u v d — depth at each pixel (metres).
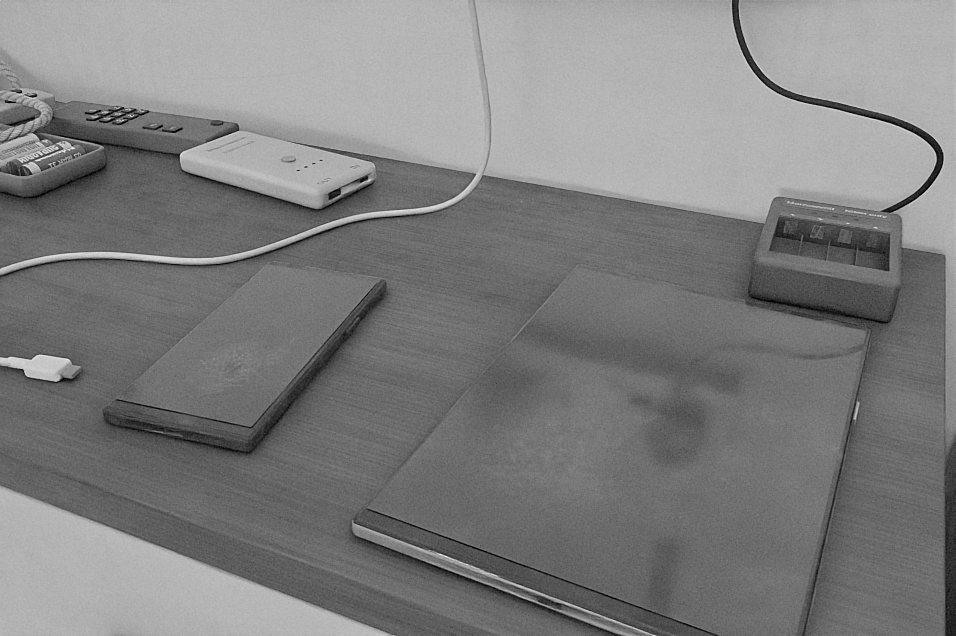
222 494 0.365
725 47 0.575
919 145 0.555
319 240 0.572
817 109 0.569
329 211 0.611
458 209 0.616
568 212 0.614
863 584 0.327
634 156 0.633
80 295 0.507
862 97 0.555
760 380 0.423
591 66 0.617
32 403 0.418
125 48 0.778
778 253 0.503
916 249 0.583
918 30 0.527
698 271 0.540
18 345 0.461
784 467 0.369
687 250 0.565
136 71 0.785
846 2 0.535
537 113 0.649
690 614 0.302
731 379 0.424
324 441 0.395
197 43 0.744
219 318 0.468
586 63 0.617
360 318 0.481
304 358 0.436
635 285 0.504
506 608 0.316
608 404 0.406
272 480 0.373
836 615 0.314
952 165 0.552
